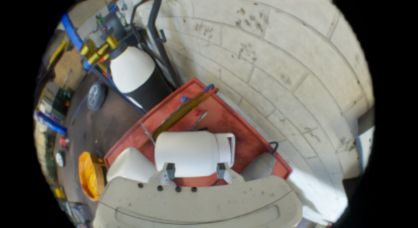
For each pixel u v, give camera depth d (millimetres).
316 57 82
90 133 1243
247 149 257
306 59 103
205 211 59
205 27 240
